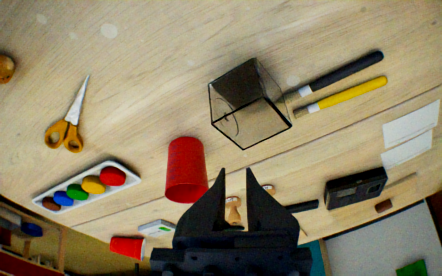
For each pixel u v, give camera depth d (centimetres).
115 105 43.1
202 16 33.0
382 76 42.0
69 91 39.7
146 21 32.7
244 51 37.7
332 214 85.6
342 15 33.7
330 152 59.0
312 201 76.7
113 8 30.6
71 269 383.9
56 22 30.5
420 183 81.0
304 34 36.0
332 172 66.0
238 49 37.4
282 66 40.2
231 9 32.6
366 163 64.7
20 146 48.4
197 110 45.8
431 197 276.7
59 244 189.4
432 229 241.8
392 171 70.3
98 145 50.4
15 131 44.9
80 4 29.3
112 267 361.5
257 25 34.6
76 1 28.9
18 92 38.1
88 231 84.6
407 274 229.8
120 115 45.0
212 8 32.3
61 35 32.1
